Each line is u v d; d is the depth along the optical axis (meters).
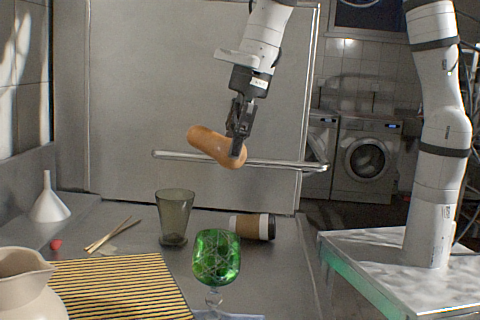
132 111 1.168
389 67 4.570
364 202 4.366
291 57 1.116
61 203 1.037
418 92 4.616
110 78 1.150
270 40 0.769
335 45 4.545
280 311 0.744
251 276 0.861
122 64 1.140
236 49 1.118
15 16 0.980
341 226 3.660
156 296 0.758
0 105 0.956
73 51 1.150
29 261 0.528
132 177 1.211
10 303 0.463
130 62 1.138
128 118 1.173
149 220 1.108
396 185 4.671
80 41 1.143
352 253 0.940
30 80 1.079
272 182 1.196
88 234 0.992
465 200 2.691
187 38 1.117
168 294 0.767
